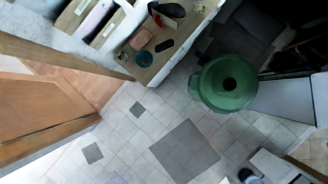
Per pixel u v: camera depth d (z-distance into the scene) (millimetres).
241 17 1657
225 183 1627
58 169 1932
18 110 1012
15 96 1094
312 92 821
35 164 1958
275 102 1143
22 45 397
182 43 850
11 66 1653
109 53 833
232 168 1733
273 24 1631
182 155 1780
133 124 1819
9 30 359
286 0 1445
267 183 1621
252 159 1651
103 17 565
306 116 896
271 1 1563
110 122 1845
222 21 1682
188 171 1780
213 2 826
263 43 1647
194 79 1371
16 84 1195
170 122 1778
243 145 1712
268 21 1634
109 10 563
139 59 861
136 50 873
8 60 1702
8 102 1004
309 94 855
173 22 761
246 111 1695
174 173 1796
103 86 1835
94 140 1872
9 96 1055
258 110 1384
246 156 1714
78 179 1912
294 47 1560
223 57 1012
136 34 866
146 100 1794
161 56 863
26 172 1975
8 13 334
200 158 1763
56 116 1242
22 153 843
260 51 1658
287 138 1666
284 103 1054
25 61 1916
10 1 282
